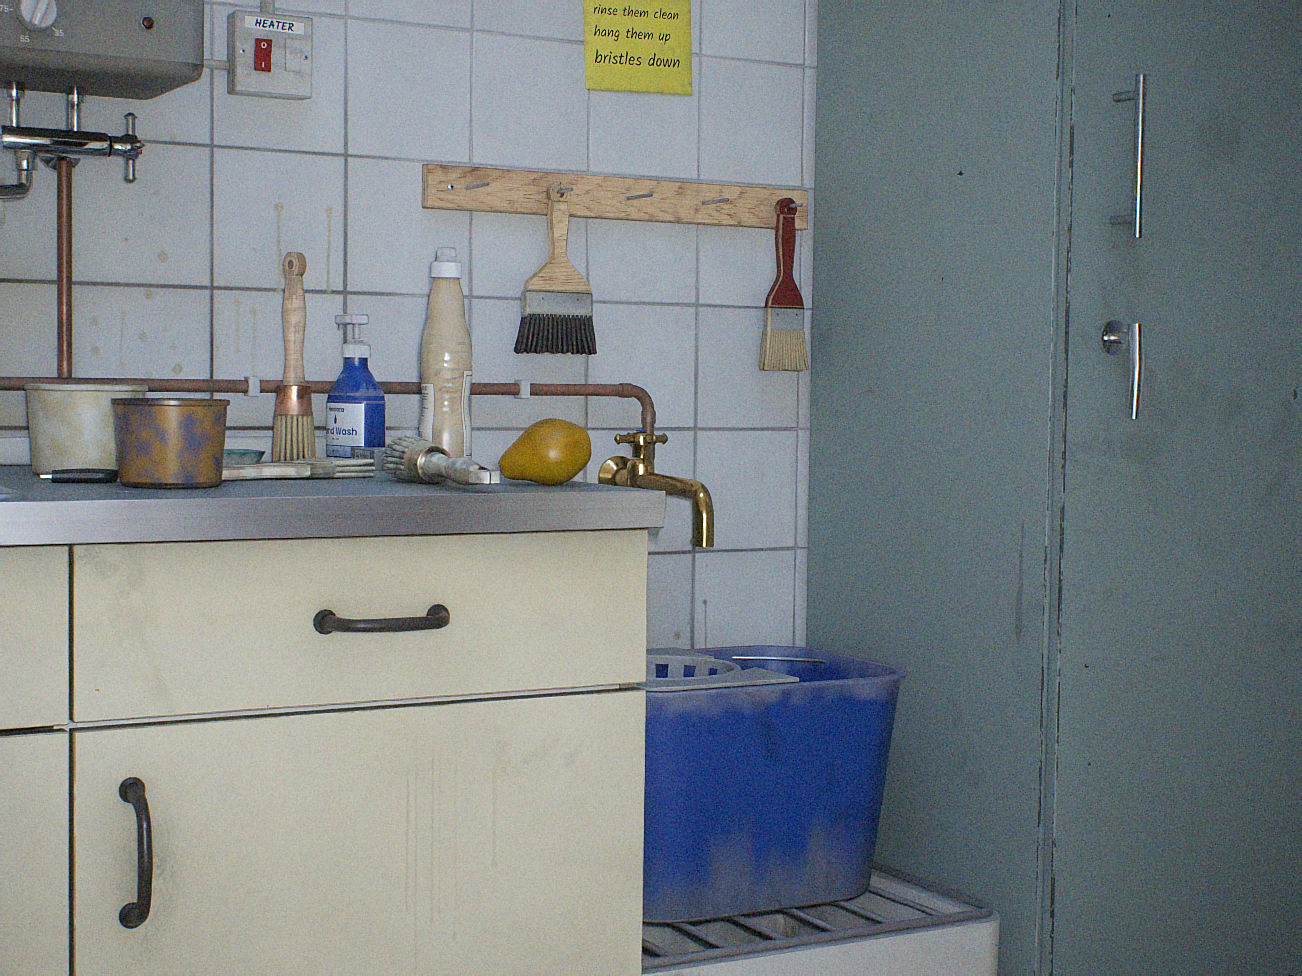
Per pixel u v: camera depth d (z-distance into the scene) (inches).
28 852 60.02
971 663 88.23
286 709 64.59
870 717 84.72
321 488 67.70
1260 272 87.80
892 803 93.55
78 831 60.72
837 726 83.91
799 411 99.84
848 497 96.35
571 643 68.69
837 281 96.92
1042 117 83.57
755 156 97.73
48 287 81.46
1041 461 83.93
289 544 63.52
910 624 92.13
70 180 80.59
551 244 90.56
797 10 98.47
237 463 80.97
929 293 90.52
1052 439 83.61
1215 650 87.70
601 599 69.18
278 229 85.99
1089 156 82.65
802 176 99.23
